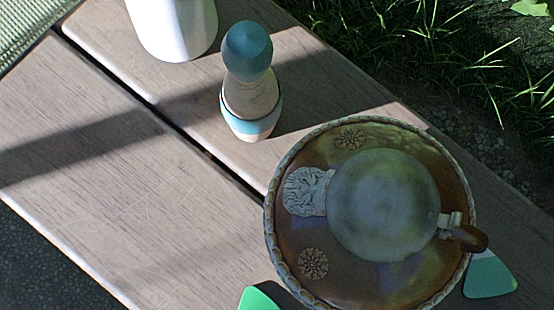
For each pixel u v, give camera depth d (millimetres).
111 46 719
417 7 1202
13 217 1112
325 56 721
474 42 1191
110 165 694
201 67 716
